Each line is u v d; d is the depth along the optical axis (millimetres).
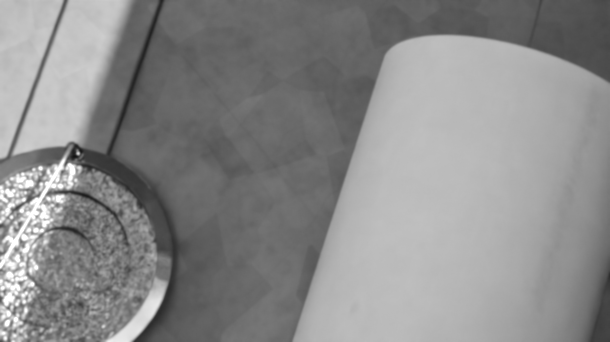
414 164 317
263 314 370
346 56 390
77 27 389
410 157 318
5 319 361
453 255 307
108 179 371
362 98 387
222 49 391
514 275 307
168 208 378
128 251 368
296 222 377
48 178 372
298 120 385
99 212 371
